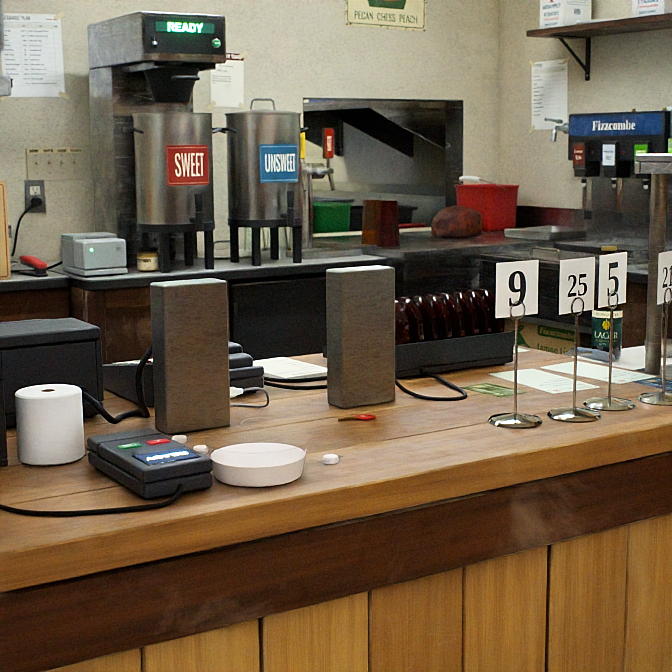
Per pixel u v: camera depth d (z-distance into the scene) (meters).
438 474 1.303
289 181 3.853
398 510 1.294
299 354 3.995
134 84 3.801
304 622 1.260
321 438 1.443
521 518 1.392
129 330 3.637
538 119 4.872
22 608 1.071
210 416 1.490
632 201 4.170
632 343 3.652
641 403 1.616
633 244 4.186
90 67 3.907
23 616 1.073
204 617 1.176
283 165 3.830
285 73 4.508
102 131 3.868
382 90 4.757
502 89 5.050
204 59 3.646
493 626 1.416
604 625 1.517
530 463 1.376
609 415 1.547
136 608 1.134
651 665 1.581
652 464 1.504
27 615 1.075
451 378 1.801
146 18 3.525
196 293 1.456
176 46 3.589
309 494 1.216
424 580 1.345
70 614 1.098
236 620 1.197
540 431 1.466
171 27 3.570
